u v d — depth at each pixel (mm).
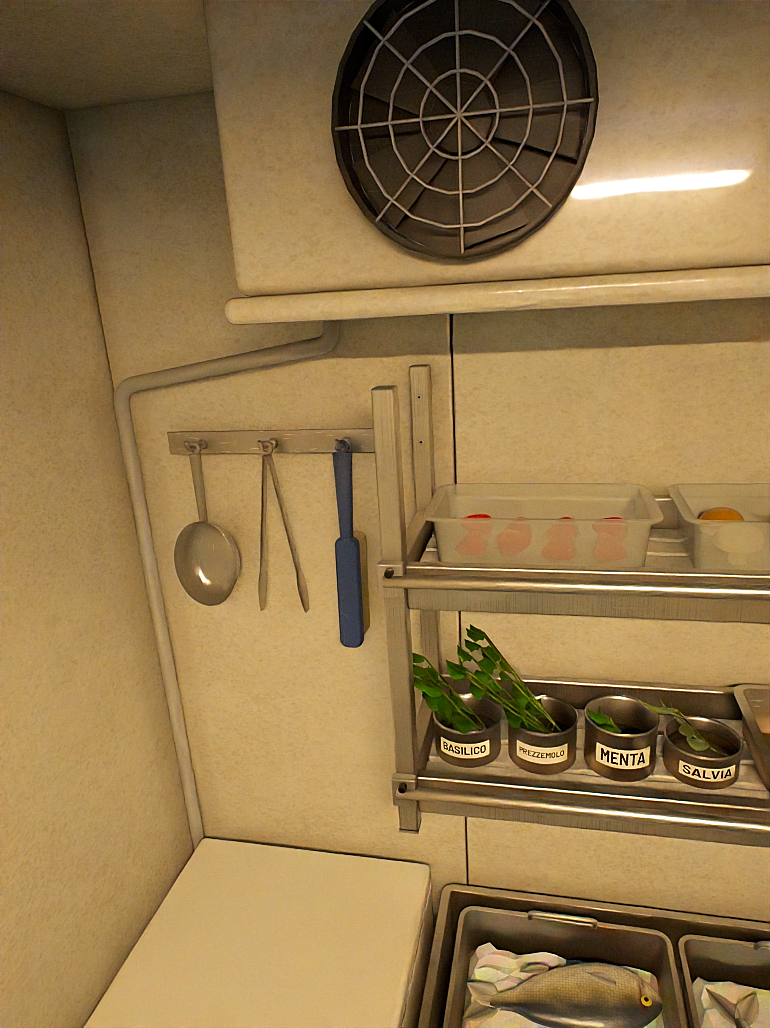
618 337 874
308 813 1224
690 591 692
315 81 583
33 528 889
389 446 730
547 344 895
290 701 1156
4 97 833
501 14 528
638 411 897
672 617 728
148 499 1091
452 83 562
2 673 841
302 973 968
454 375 932
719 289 560
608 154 555
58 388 931
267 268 640
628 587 705
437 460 974
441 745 916
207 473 1055
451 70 529
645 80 534
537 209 577
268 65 586
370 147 589
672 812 783
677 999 982
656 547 848
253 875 1139
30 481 883
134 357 1021
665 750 880
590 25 531
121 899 1084
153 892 1173
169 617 1154
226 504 1065
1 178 830
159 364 1016
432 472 955
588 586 713
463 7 532
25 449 873
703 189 549
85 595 991
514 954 1118
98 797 1025
